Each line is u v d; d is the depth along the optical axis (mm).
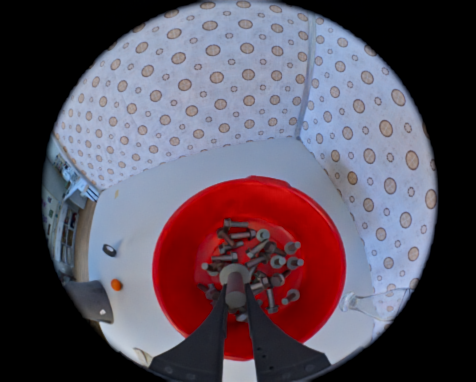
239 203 322
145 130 365
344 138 299
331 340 116
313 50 175
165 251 214
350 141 277
